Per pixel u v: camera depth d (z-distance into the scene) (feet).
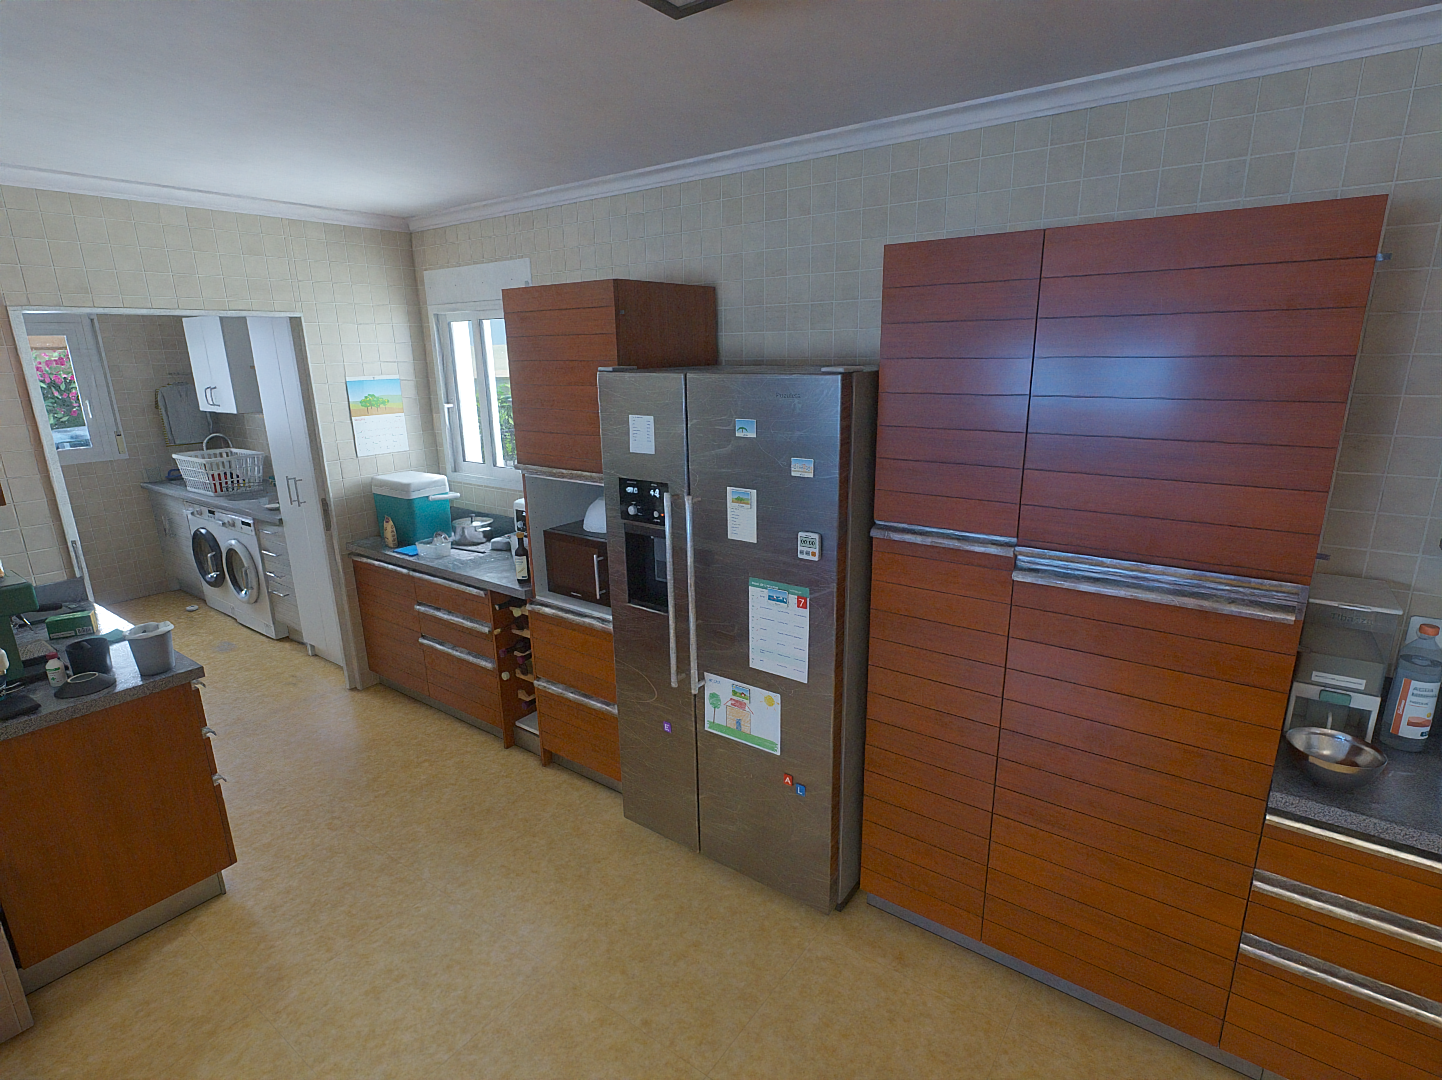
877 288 8.468
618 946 7.763
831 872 7.676
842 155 8.366
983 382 6.101
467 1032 6.815
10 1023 6.827
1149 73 6.461
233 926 8.133
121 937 7.877
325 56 5.916
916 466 6.604
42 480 9.783
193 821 8.218
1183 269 5.150
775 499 7.012
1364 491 6.334
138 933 8.001
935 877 7.446
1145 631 5.792
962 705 6.854
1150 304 5.296
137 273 10.279
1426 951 5.178
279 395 13.515
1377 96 5.766
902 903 7.760
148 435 19.022
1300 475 5.007
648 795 9.092
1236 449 5.185
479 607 11.207
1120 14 5.422
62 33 5.409
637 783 9.167
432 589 11.888
